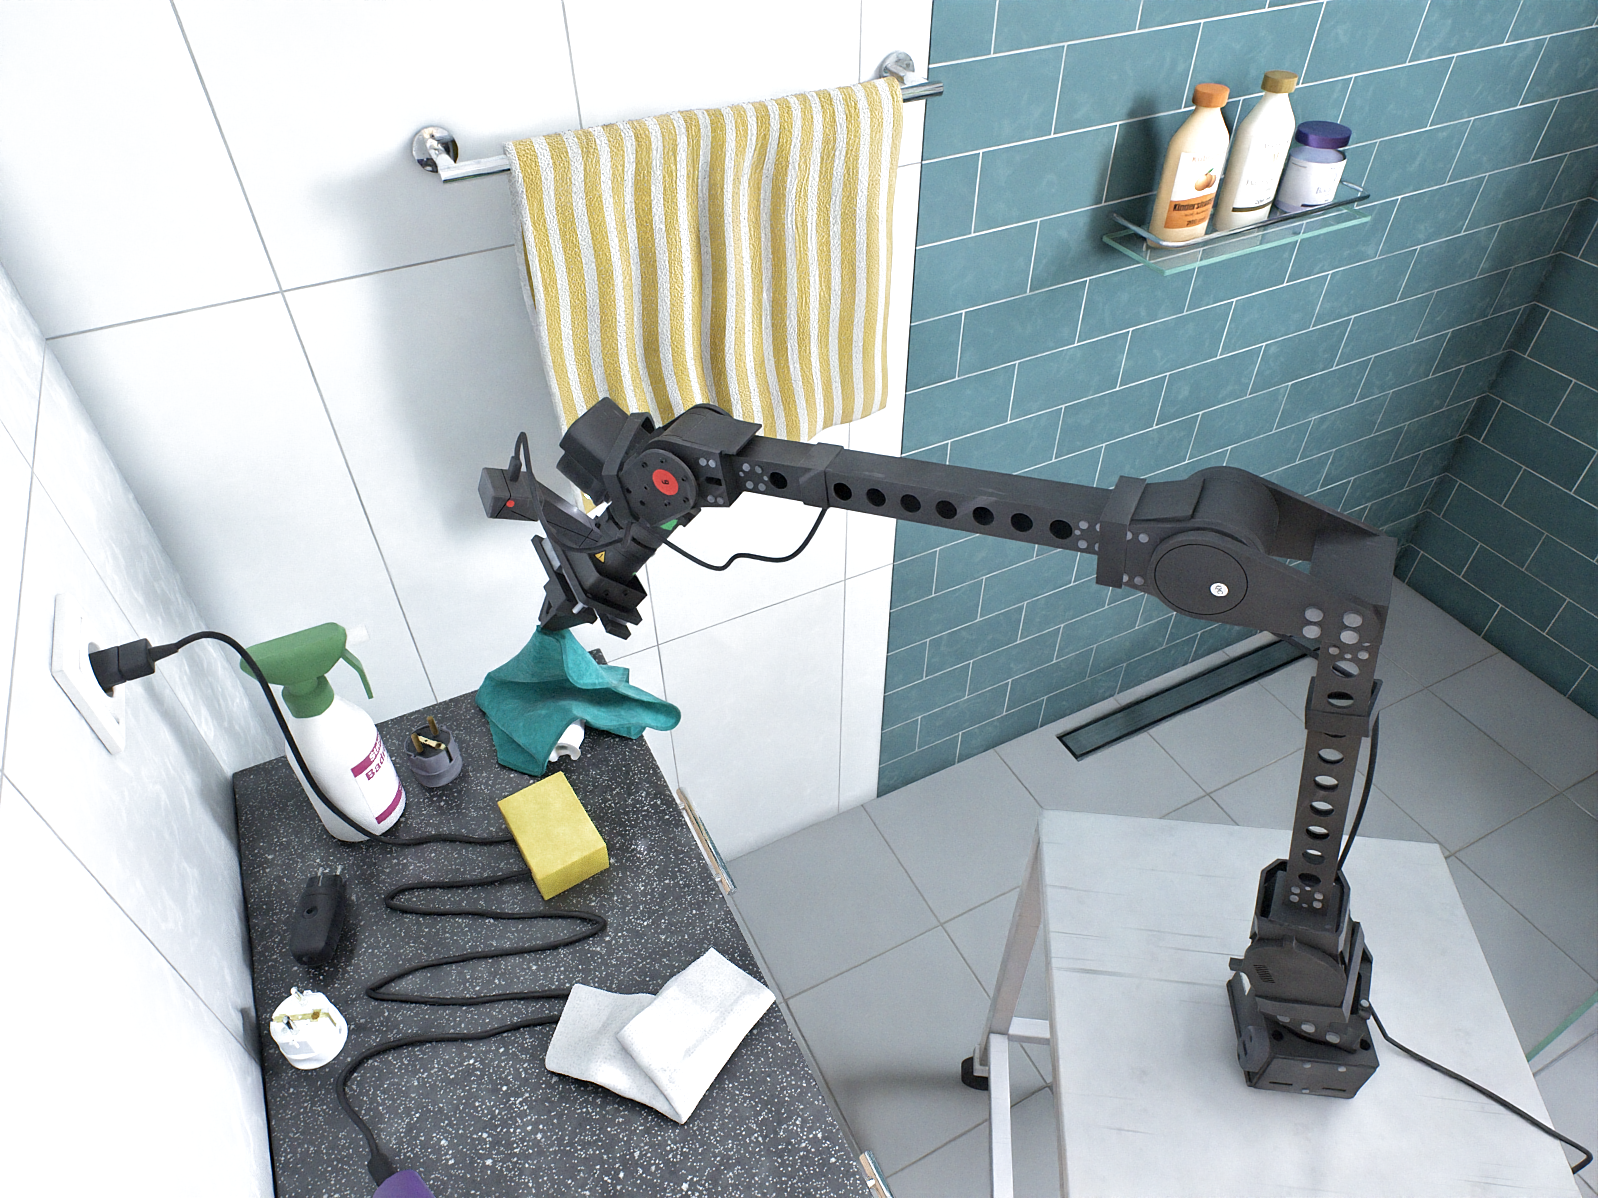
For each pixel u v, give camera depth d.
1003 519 0.692
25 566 0.651
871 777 1.905
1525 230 1.775
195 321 0.910
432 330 1.012
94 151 0.803
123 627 0.807
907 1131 1.515
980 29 1.079
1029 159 1.209
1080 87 1.180
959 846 1.878
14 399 0.738
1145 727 2.078
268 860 0.901
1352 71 1.359
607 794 0.950
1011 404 1.454
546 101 0.930
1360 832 1.890
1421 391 1.950
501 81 0.903
